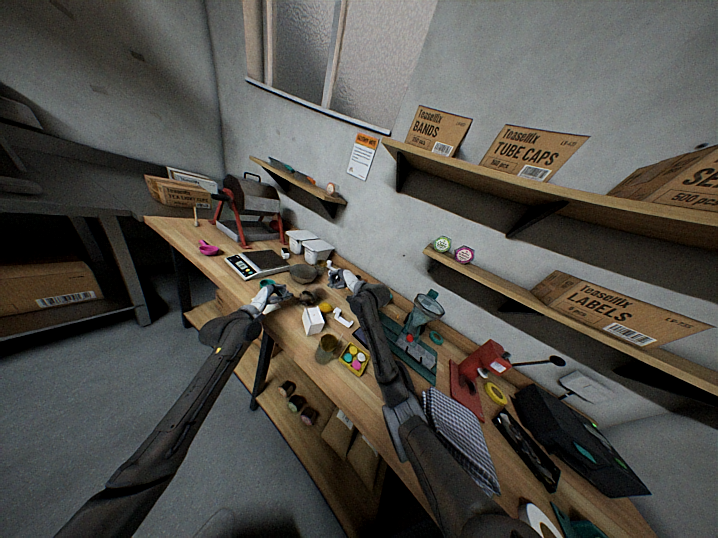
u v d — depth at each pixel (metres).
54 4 0.948
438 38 0.695
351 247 1.125
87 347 1.078
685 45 0.516
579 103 0.583
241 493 0.837
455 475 0.241
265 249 1.019
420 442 0.311
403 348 0.737
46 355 1.023
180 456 0.312
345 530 0.761
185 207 1.082
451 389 0.666
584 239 0.639
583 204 0.485
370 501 0.831
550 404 0.678
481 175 0.544
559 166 0.498
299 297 0.779
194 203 1.105
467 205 0.763
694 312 0.597
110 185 0.996
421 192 0.838
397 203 0.906
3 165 0.849
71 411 0.898
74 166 1.032
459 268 0.635
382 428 0.477
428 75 0.728
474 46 0.656
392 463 0.445
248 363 1.077
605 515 0.564
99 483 0.785
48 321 0.966
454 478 0.238
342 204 1.074
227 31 1.162
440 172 0.698
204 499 0.804
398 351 0.722
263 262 0.830
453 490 0.226
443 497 0.228
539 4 0.586
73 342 1.083
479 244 0.778
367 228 1.031
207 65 1.271
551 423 0.630
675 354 0.634
